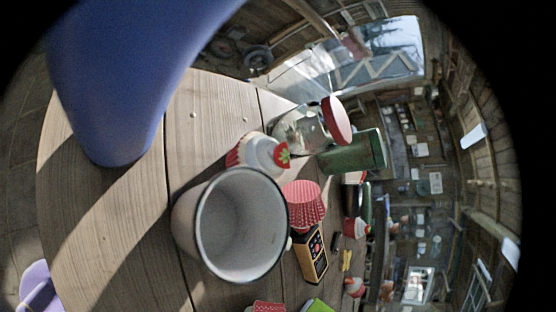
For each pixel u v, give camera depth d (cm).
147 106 5.8
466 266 120.1
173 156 16.2
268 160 16.6
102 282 11.1
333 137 18.3
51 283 32.4
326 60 299.3
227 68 112.1
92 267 10.6
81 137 5.7
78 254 9.8
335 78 260.5
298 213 21.2
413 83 135.7
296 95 175.3
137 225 13.9
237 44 118.3
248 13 80.8
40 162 6.6
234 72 116.8
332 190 39.1
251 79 129.1
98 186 11.4
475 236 96.5
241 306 21.4
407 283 267.0
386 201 129.6
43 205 7.3
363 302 146.0
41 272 29.8
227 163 19.7
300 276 30.0
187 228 11.4
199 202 9.7
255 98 23.5
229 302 20.2
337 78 253.3
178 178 16.6
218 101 19.4
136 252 13.7
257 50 103.0
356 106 260.6
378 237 133.1
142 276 13.8
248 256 16.2
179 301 16.1
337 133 17.4
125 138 7.5
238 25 89.1
